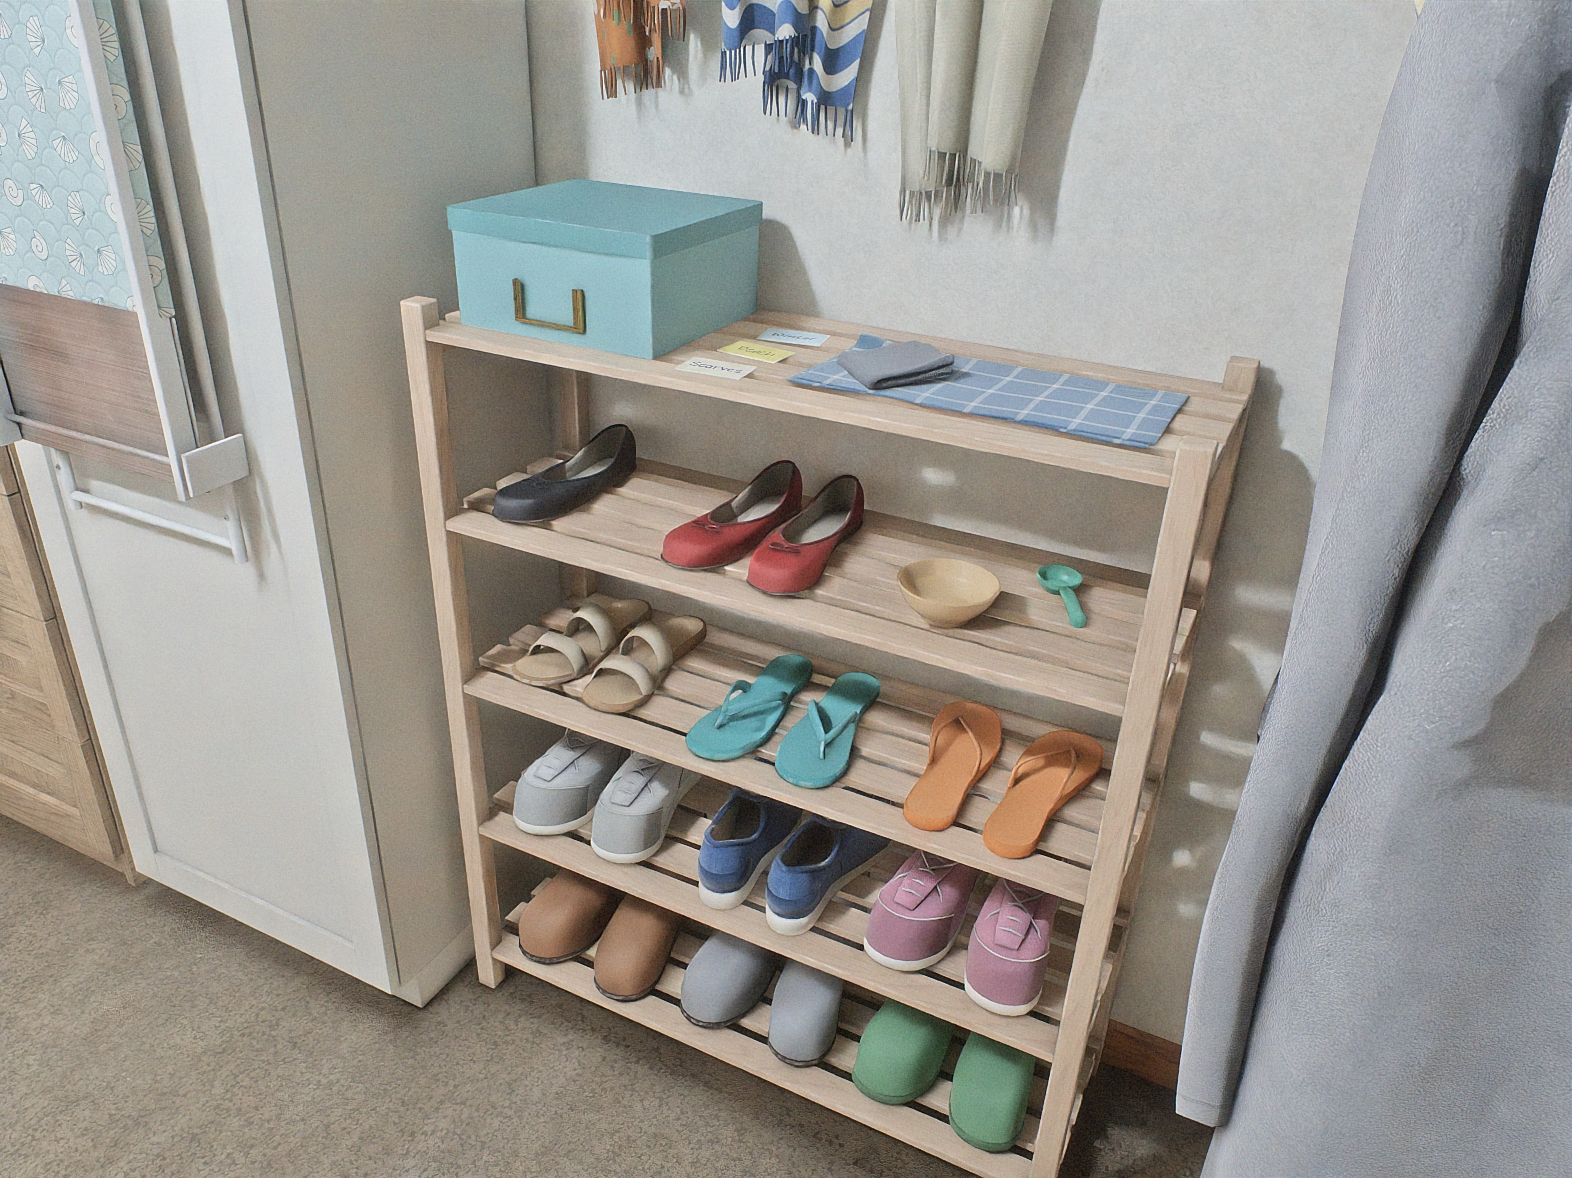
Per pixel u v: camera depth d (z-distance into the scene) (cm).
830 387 118.0
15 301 133.5
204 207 122.0
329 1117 158.1
